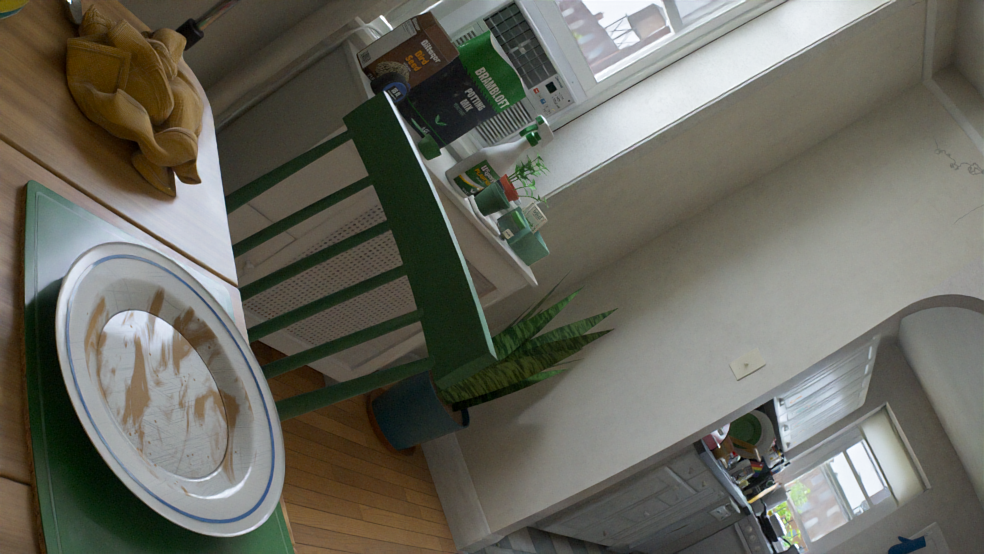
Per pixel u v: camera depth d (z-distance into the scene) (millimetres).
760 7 2182
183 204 603
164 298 478
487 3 1757
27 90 456
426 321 877
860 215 2397
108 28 561
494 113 1752
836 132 2551
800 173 2560
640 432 2471
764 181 2615
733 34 2229
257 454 481
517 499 2565
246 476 457
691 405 2429
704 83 2207
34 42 486
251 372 525
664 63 2276
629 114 2283
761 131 2394
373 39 1583
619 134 2270
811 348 2313
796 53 2108
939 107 2383
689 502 3929
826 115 2440
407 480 2530
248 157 1574
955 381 4198
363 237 969
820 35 2086
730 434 3720
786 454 5439
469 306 857
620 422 2516
